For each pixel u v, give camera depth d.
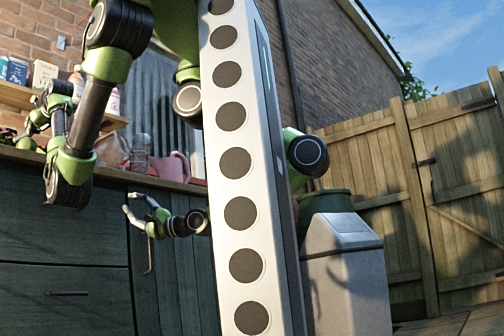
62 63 1.788
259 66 0.821
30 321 0.889
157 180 1.401
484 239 2.657
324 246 2.118
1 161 0.953
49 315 0.944
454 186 2.873
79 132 0.793
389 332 2.031
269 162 0.740
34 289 0.930
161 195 1.429
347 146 3.570
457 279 2.710
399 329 2.627
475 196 2.756
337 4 6.508
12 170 0.979
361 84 6.212
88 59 0.734
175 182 1.474
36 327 0.898
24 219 0.962
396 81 9.179
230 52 0.790
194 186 1.555
